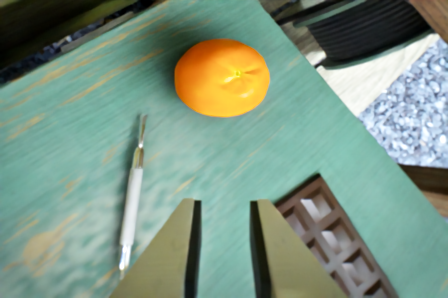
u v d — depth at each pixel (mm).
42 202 251
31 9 442
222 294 275
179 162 290
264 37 348
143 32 309
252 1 354
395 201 349
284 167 320
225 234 287
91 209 260
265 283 81
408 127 1192
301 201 312
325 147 339
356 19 666
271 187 311
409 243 342
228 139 309
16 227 243
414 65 1258
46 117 266
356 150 349
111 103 284
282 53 350
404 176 360
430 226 355
